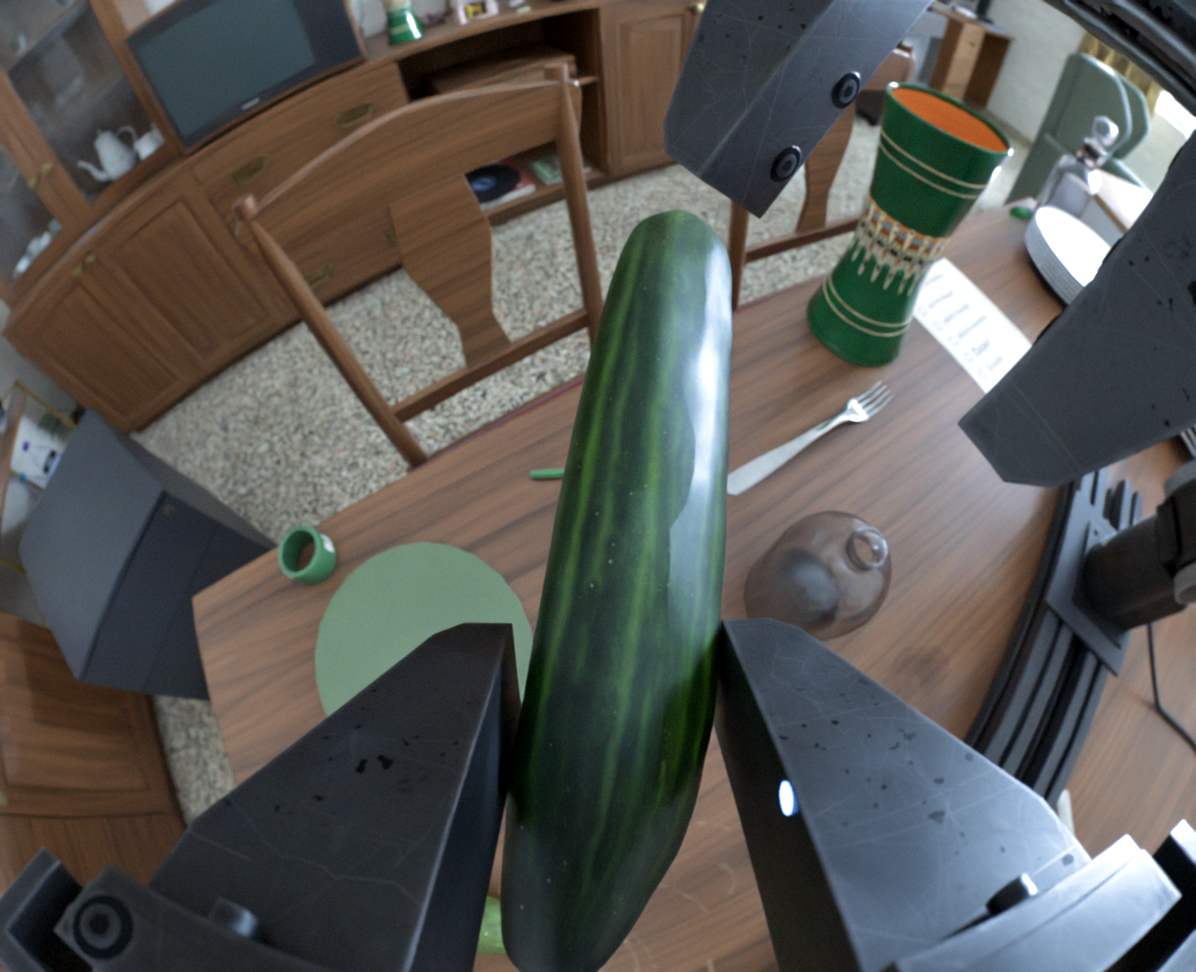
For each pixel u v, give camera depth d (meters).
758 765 0.063
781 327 0.462
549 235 1.665
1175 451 0.362
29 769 0.420
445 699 0.069
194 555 0.766
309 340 1.538
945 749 0.050
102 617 0.563
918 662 0.316
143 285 1.034
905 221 0.301
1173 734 0.220
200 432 1.409
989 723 0.271
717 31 0.065
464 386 0.712
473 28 1.002
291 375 1.474
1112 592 0.243
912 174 0.265
